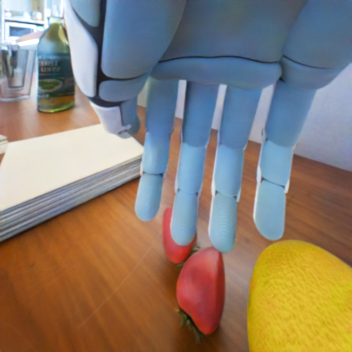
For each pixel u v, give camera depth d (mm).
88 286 97
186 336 80
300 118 70
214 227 82
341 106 204
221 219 82
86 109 411
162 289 96
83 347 76
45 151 193
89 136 230
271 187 76
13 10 3100
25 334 80
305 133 226
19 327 82
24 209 127
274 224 70
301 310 54
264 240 122
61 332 80
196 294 79
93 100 54
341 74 204
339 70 50
